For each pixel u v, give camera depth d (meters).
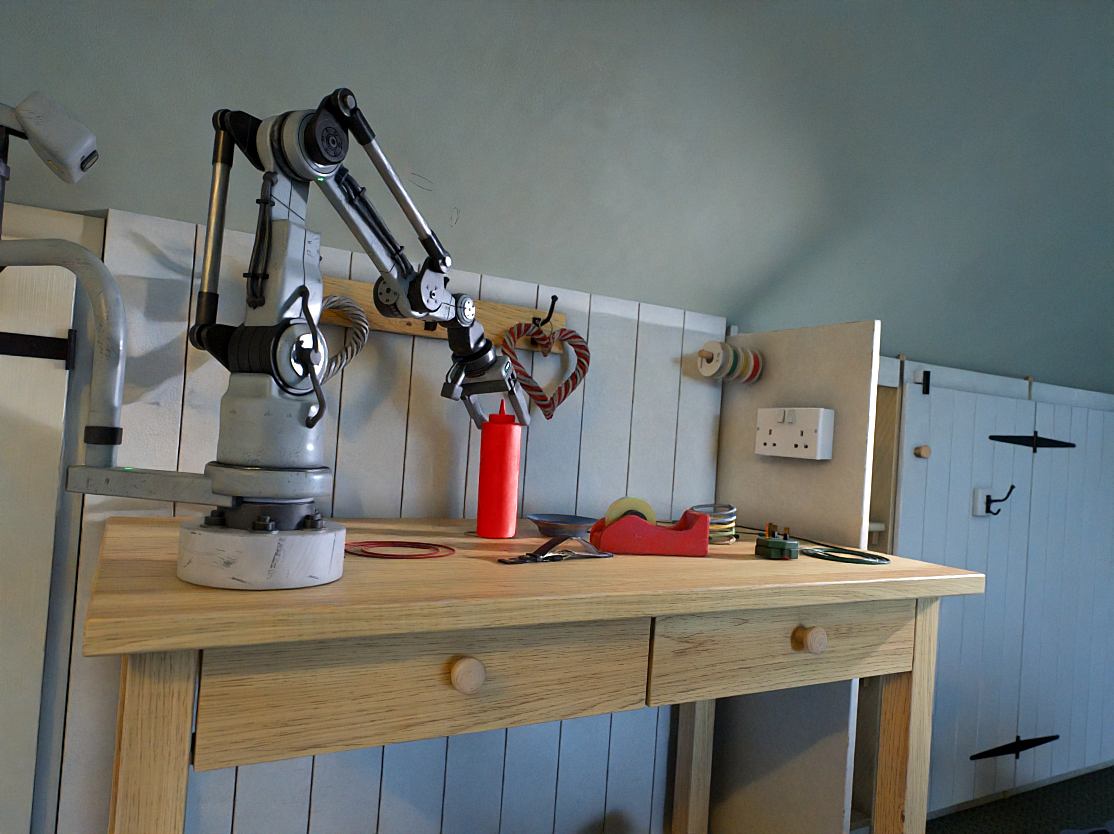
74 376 1.002
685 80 1.022
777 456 1.392
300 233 0.705
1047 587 2.104
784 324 1.600
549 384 1.338
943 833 1.840
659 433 1.457
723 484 1.513
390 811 1.211
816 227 1.346
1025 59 1.112
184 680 0.597
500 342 1.270
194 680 0.601
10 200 0.969
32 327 0.961
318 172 0.710
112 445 0.706
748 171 1.193
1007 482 2.003
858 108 1.127
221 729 0.611
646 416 1.441
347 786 1.177
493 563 0.852
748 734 1.406
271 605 0.597
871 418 1.230
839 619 0.961
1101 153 1.331
